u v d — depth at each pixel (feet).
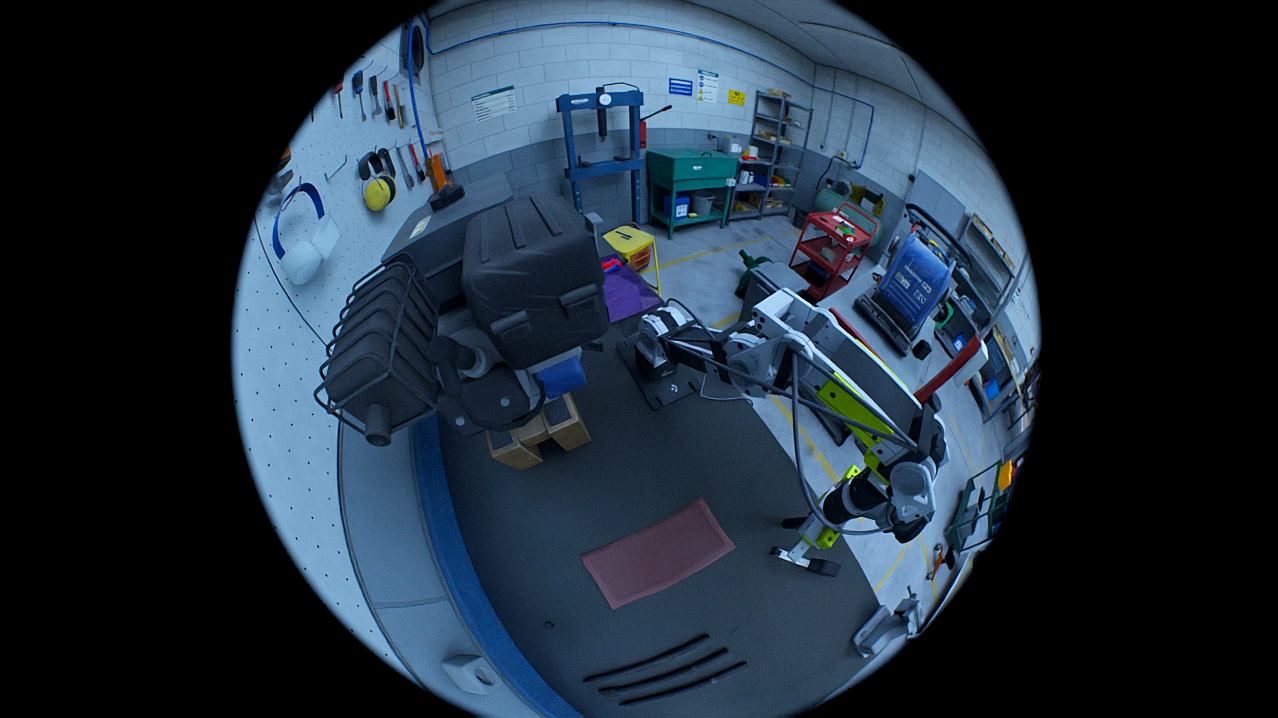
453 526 1.198
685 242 8.679
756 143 8.329
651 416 1.822
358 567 0.290
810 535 0.768
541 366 0.834
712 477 1.537
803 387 4.977
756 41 3.782
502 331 0.481
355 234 0.995
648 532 1.308
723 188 9.793
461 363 0.574
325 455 0.454
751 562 1.150
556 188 6.945
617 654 0.763
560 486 1.513
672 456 1.640
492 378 0.729
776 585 1.009
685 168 6.619
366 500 0.632
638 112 5.152
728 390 1.930
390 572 0.464
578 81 4.381
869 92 3.451
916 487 0.355
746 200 10.842
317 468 0.366
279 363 0.273
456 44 1.607
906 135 3.473
